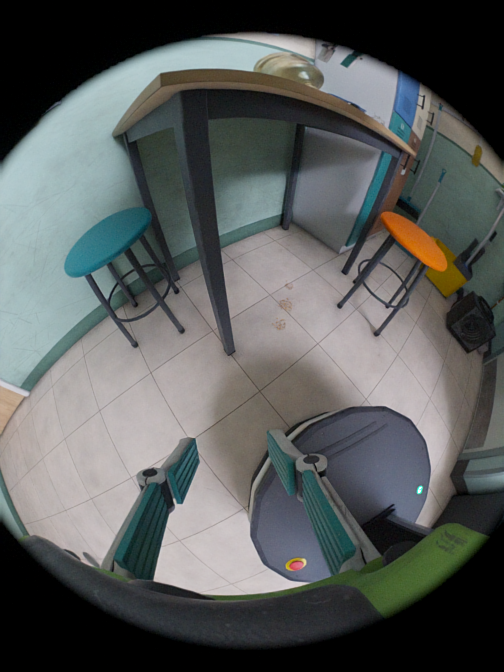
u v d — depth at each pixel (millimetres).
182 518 439
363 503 278
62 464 441
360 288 875
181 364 684
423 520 344
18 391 465
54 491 353
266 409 624
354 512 270
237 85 62
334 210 808
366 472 313
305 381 668
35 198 170
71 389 605
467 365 691
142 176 383
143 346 711
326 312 799
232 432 588
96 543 282
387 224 417
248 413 617
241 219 879
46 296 441
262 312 789
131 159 308
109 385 632
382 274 942
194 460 120
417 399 626
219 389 650
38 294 402
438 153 356
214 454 553
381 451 331
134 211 406
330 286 867
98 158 251
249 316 779
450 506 306
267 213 944
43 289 413
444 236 829
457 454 469
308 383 665
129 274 709
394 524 194
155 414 600
